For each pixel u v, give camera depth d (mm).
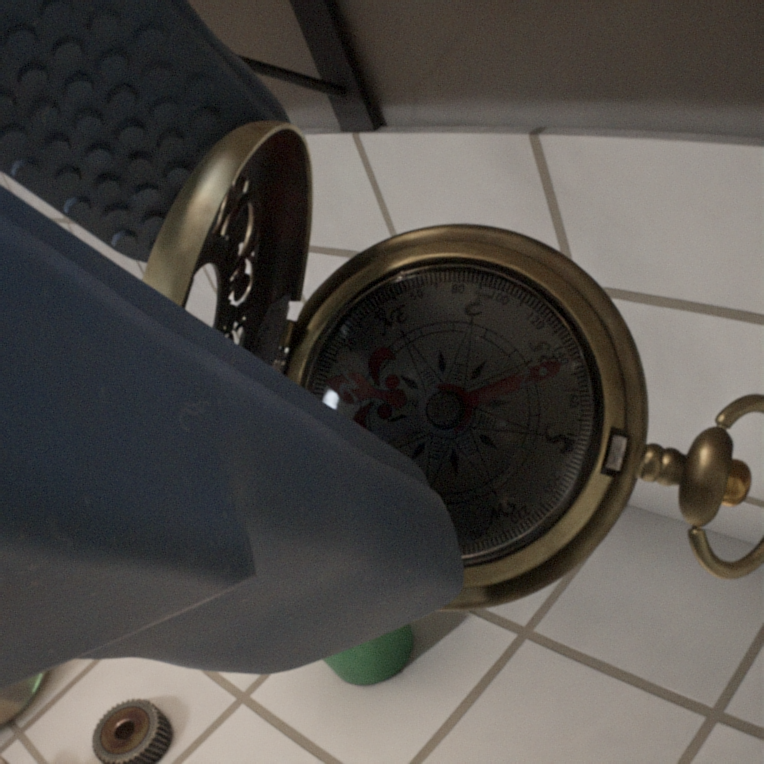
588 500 93
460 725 358
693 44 257
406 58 351
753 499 357
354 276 105
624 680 346
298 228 100
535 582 95
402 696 382
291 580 54
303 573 54
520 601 402
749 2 232
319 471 51
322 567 54
